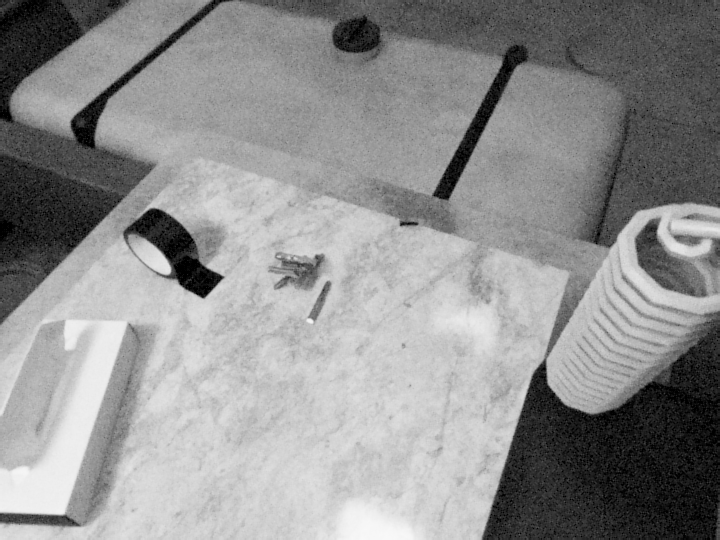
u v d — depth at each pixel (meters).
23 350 0.789
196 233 0.911
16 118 1.286
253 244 0.892
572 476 0.610
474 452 0.679
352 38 1.230
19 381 0.621
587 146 1.075
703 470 0.609
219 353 0.774
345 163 1.062
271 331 0.793
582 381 0.554
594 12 3.188
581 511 0.588
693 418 0.645
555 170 1.030
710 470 0.609
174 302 0.829
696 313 0.372
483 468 0.667
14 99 1.272
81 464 0.635
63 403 0.679
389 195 0.950
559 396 0.628
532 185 1.009
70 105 1.222
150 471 0.679
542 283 0.826
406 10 3.274
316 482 0.664
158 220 0.799
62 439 0.651
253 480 0.668
